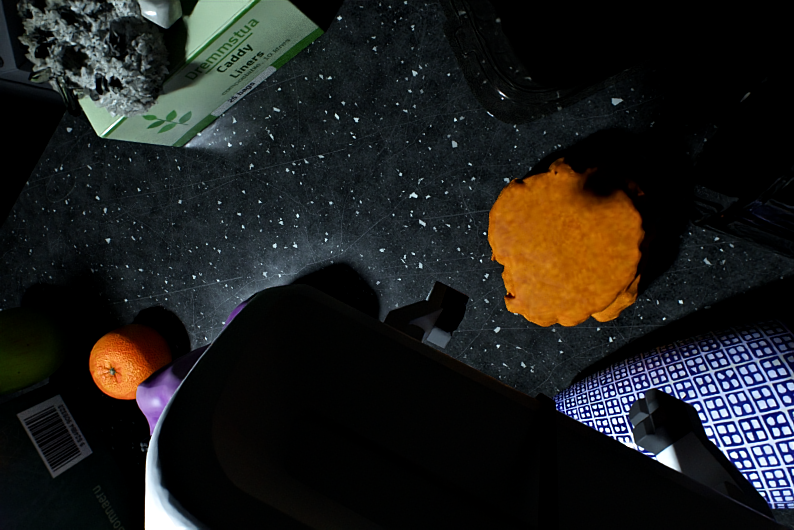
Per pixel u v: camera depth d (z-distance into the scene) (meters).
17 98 0.523
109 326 0.383
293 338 0.107
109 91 0.219
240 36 0.240
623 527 0.096
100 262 0.372
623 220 0.214
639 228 0.212
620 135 0.244
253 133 0.308
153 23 0.236
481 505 0.092
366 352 0.112
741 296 0.242
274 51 0.271
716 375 0.194
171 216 0.342
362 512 0.083
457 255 0.283
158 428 0.075
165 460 0.070
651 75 0.234
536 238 0.232
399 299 0.300
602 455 0.111
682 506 0.106
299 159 0.302
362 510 0.083
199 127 0.313
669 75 0.232
